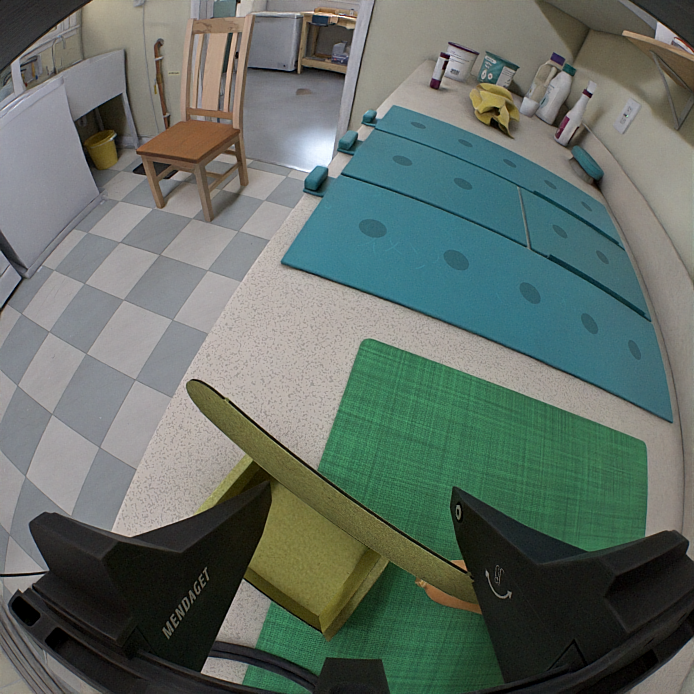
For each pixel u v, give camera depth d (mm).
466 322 283
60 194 1179
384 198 355
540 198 459
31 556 621
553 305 323
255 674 128
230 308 253
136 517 165
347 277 283
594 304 346
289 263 280
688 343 307
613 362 303
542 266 355
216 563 72
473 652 151
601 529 208
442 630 160
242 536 87
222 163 1804
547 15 635
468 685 135
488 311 296
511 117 612
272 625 149
